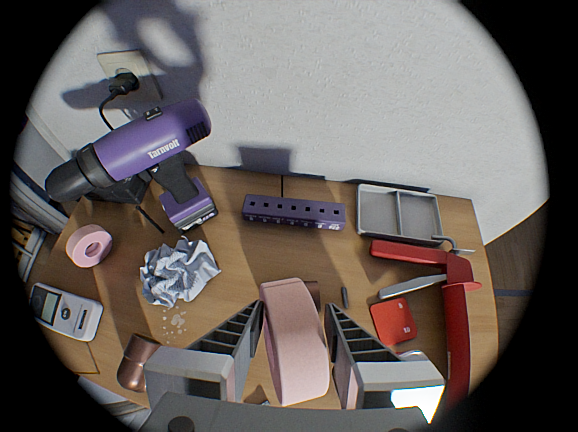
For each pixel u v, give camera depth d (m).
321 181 0.463
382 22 0.223
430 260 0.339
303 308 0.119
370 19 0.223
